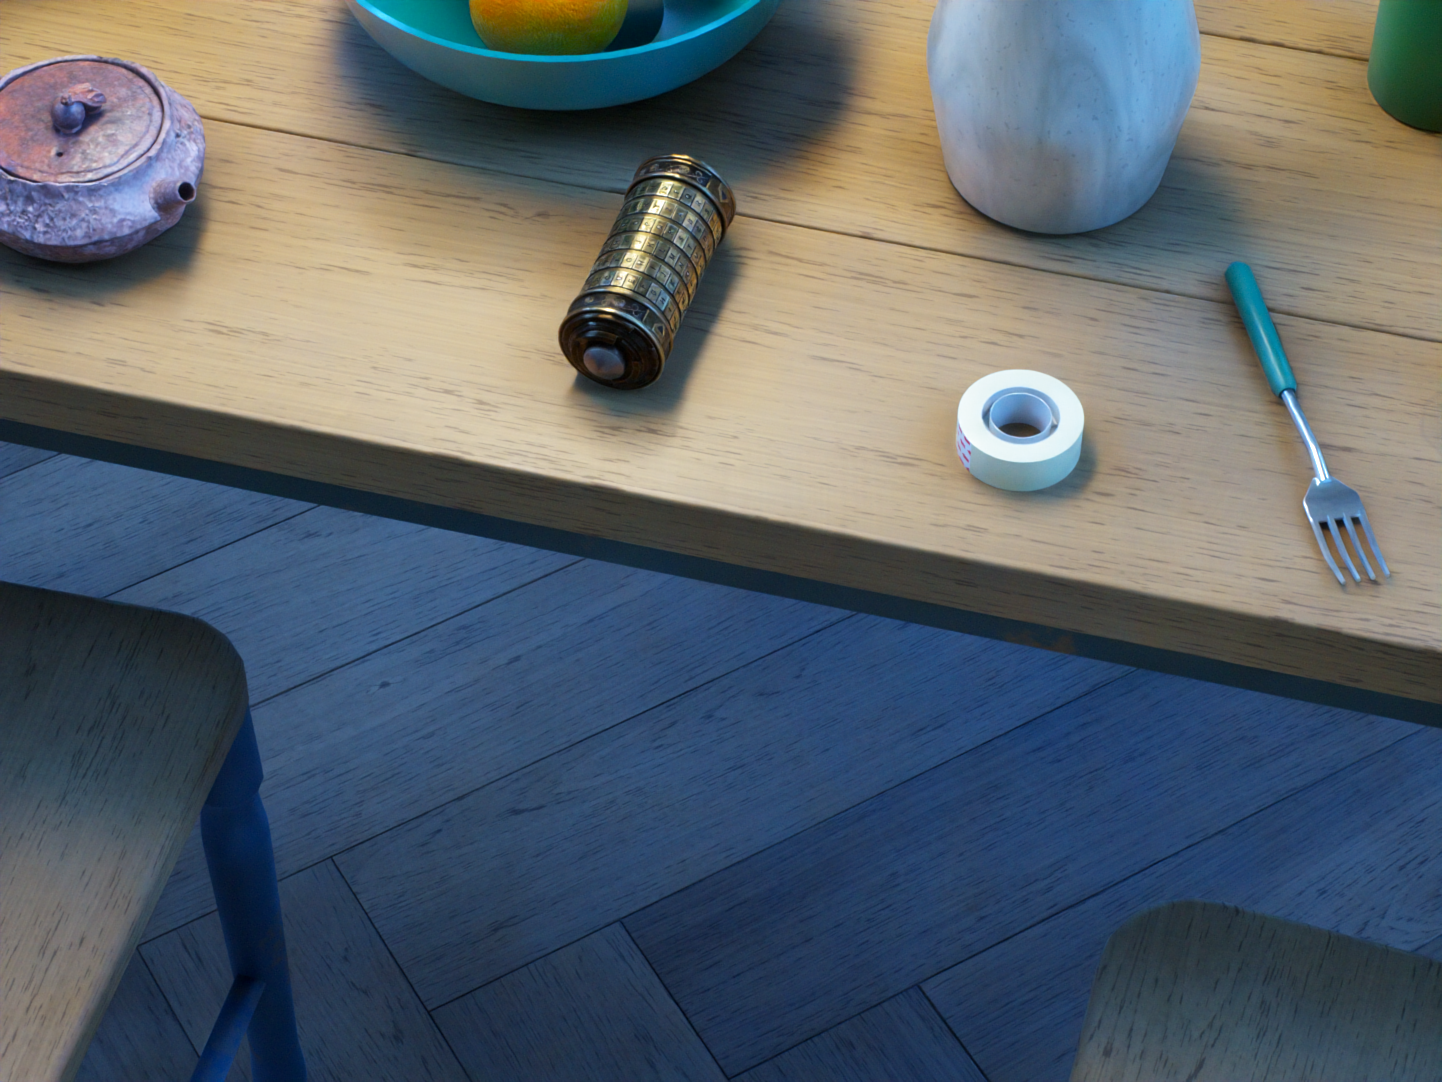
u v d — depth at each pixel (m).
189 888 2.330
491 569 2.505
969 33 1.586
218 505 2.545
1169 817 2.363
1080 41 1.561
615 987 2.278
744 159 1.689
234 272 1.641
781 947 2.297
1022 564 1.525
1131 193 1.638
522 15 1.654
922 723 2.415
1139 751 2.399
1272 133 1.699
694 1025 2.259
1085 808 2.368
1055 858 2.342
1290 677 1.630
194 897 2.325
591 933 2.306
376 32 1.654
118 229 1.613
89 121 1.627
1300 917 2.311
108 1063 2.243
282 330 1.617
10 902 1.771
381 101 1.716
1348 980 1.738
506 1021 2.262
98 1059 2.245
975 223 1.660
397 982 2.281
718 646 2.459
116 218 1.611
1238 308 1.614
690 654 2.455
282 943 2.068
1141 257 1.645
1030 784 2.381
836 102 1.714
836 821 2.362
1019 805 2.370
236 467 1.716
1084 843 2.350
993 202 1.644
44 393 1.608
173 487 2.557
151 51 1.740
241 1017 2.055
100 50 1.741
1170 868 2.336
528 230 1.658
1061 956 2.292
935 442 1.571
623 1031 2.257
